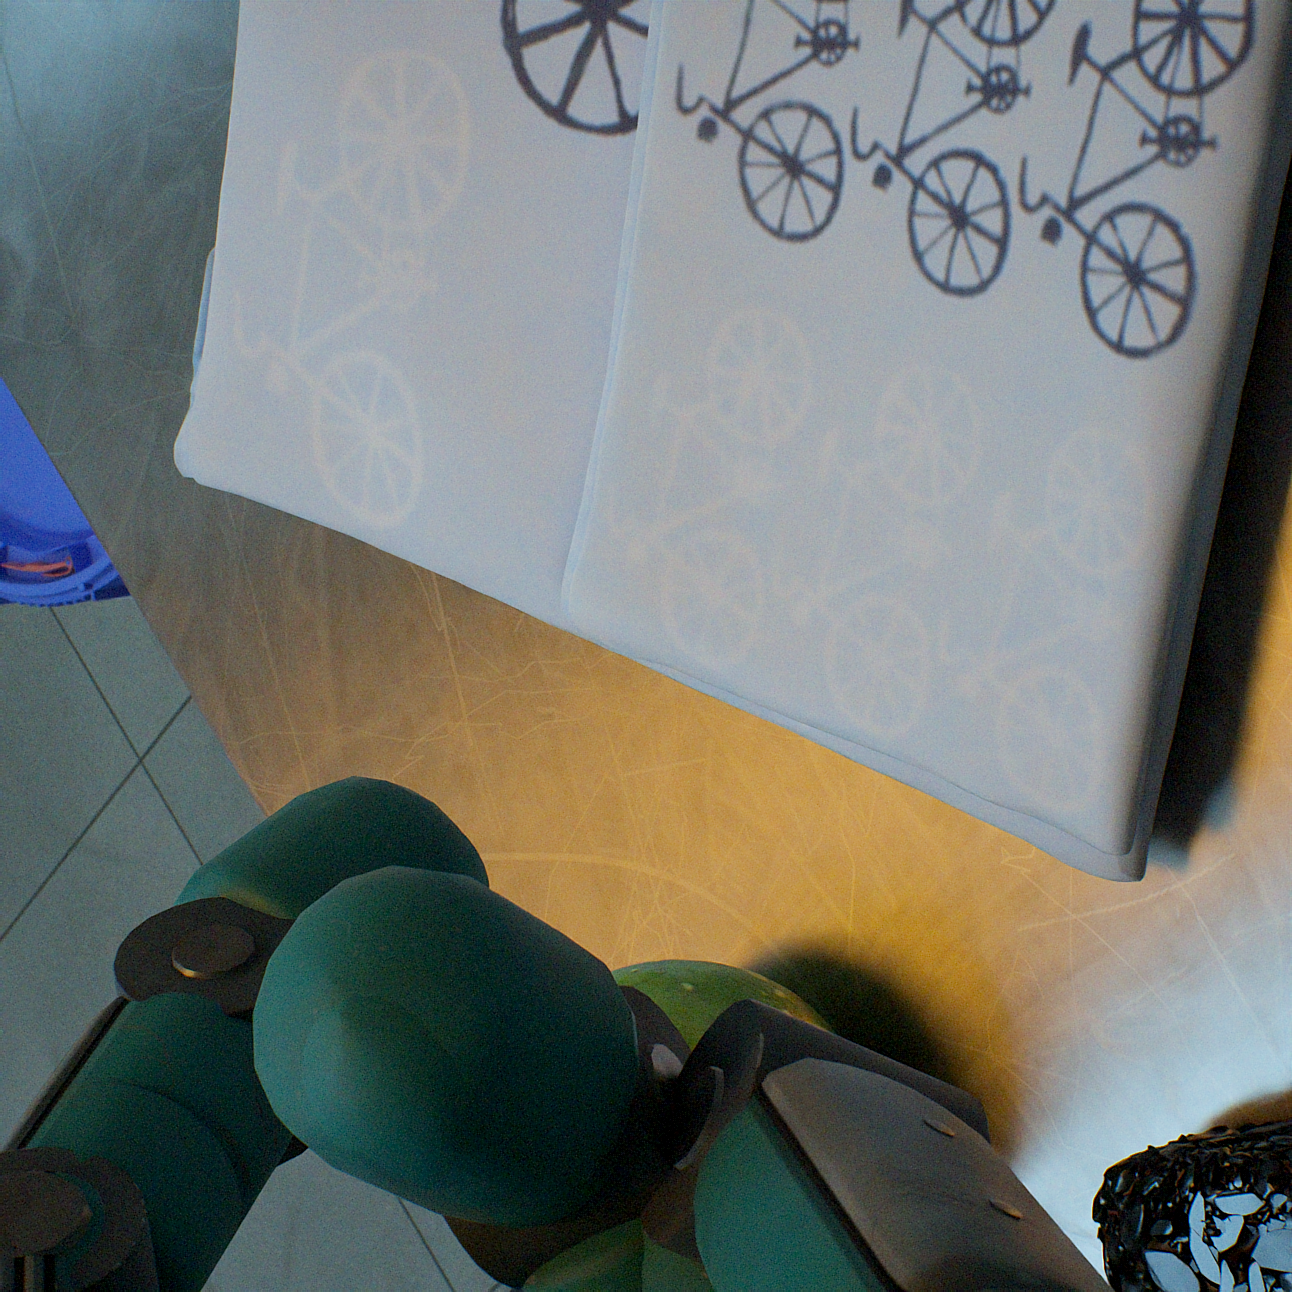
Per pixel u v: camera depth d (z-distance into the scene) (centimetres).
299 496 53.1
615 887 51.6
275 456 53.2
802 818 48.7
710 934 50.3
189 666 57.7
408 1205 194.7
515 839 52.9
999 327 42.7
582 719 51.4
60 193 58.0
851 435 44.8
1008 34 41.9
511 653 52.2
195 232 55.7
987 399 43.1
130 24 55.9
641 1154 22.1
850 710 45.3
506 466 49.8
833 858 48.4
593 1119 21.6
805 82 44.5
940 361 43.5
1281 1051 43.7
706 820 50.0
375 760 54.9
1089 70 41.0
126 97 56.3
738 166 45.4
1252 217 40.0
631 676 50.5
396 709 54.3
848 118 44.1
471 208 49.6
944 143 43.0
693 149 45.7
